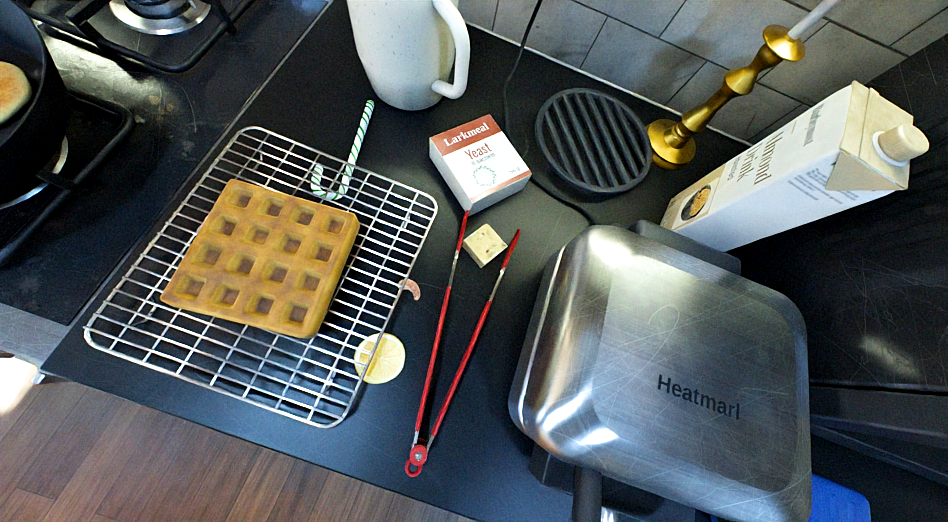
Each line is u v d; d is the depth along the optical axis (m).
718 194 0.321
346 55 0.405
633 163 0.409
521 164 0.357
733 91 0.342
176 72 0.362
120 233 0.311
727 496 0.209
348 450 0.277
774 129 0.449
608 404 0.210
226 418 0.269
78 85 0.348
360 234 0.319
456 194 0.361
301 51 0.395
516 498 0.288
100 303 0.279
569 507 0.293
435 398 0.302
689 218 0.346
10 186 0.258
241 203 0.292
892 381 0.228
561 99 0.430
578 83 0.461
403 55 0.313
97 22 0.375
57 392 0.971
